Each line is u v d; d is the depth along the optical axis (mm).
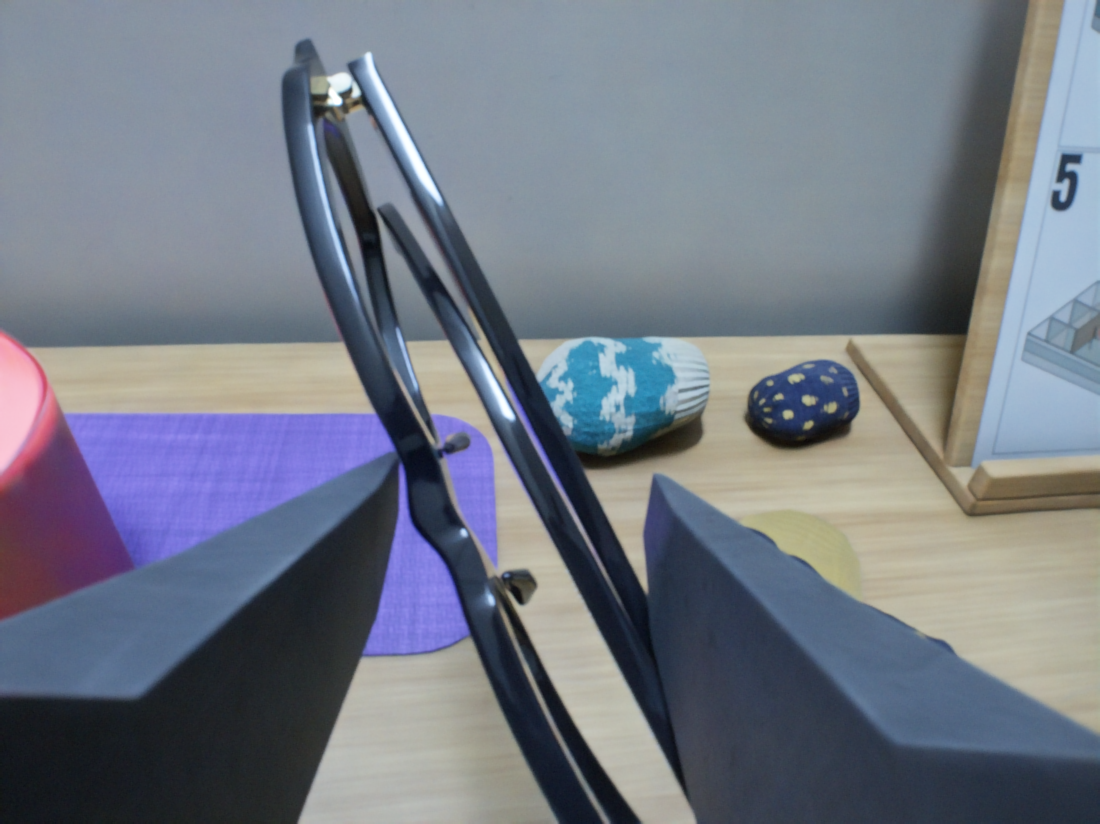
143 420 319
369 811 206
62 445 202
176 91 309
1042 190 289
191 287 369
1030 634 271
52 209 333
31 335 373
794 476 328
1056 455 332
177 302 373
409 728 226
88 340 380
